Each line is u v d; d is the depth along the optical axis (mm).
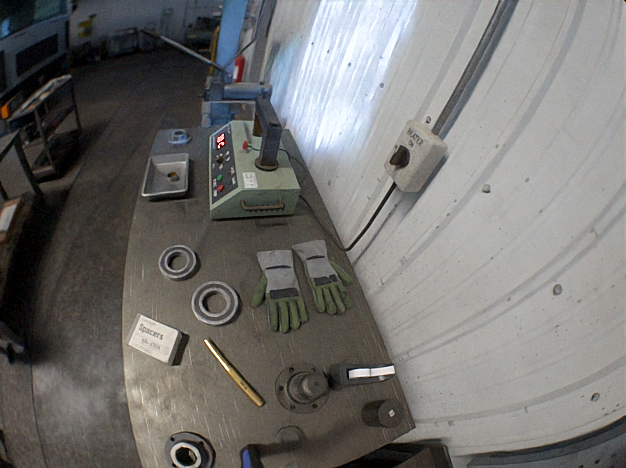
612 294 151
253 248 737
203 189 831
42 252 1143
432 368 533
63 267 1174
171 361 466
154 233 668
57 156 1534
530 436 230
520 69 249
